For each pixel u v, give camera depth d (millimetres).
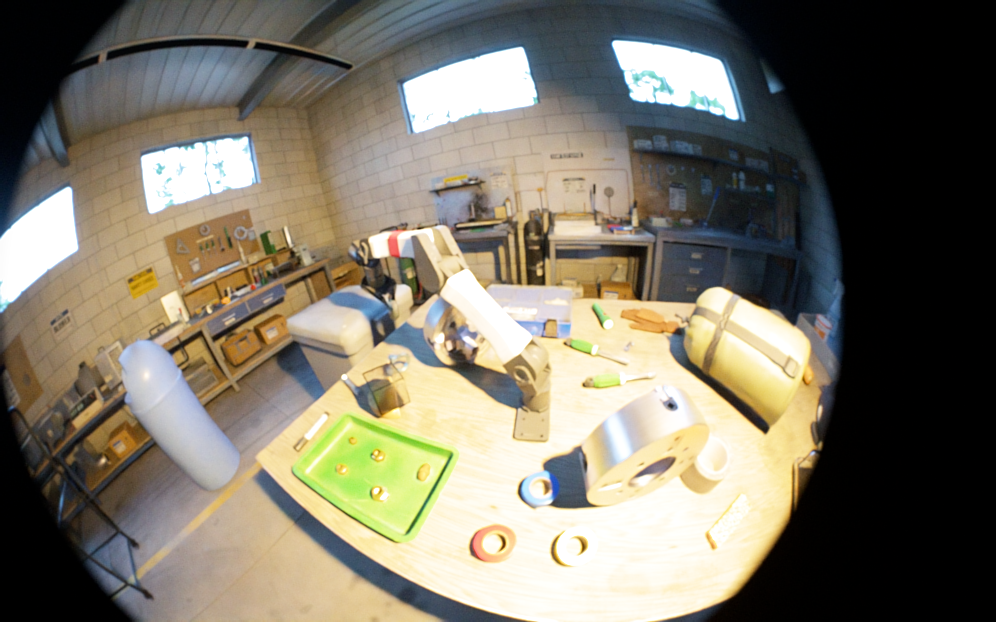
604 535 199
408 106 2514
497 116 2070
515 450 403
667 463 190
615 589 111
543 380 453
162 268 1766
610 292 1831
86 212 781
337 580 611
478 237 2135
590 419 407
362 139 2926
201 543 617
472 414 514
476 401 547
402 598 537
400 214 3206
